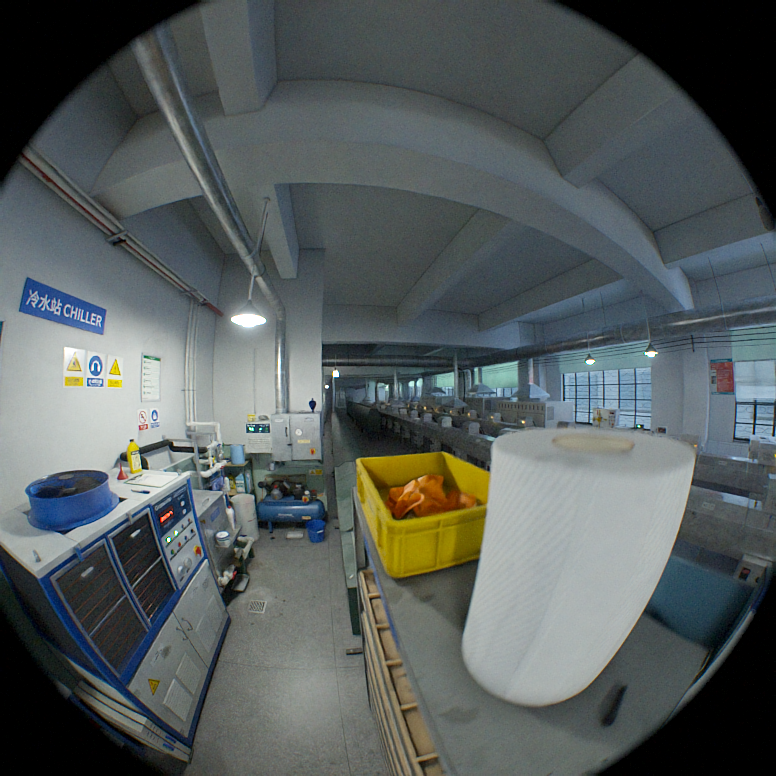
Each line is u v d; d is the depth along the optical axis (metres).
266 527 3.169
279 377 3.103
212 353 3.243
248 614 1.510
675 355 2.970
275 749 0.366
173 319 2.131
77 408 0.886
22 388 0.416
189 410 2.581
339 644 1.336
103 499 0.642
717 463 1.005
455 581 0.319
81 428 0.915
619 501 0.089
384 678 0.331
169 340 2.097
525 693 0.095
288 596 1.850
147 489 0.983
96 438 1.060
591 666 0.076
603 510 0.095
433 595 0.293
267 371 3.442
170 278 1.836
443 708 0.112
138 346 1.581
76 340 0.846
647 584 0.074
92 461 0.990
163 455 1.958
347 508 2.061
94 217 0.658
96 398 1.082
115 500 0.747
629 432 0.183
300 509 3.106
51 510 0.359
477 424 4.613
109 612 0.364
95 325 1.012
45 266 0.438
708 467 1.114
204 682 0.661
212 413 3.257
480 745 0.060
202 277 2.659
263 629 1.378
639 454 0.113
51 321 0.597
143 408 1.683
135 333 1.518
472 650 0.162
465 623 0.229
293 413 3.117
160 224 1.509
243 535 2.502
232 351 3.330
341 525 1.795
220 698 0.618
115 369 1.292
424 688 0.140
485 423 6.314
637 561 0.078
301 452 3.001
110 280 1.081
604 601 0.083
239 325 3.340
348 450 4.156
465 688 0.132
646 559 0.075
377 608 0.567
